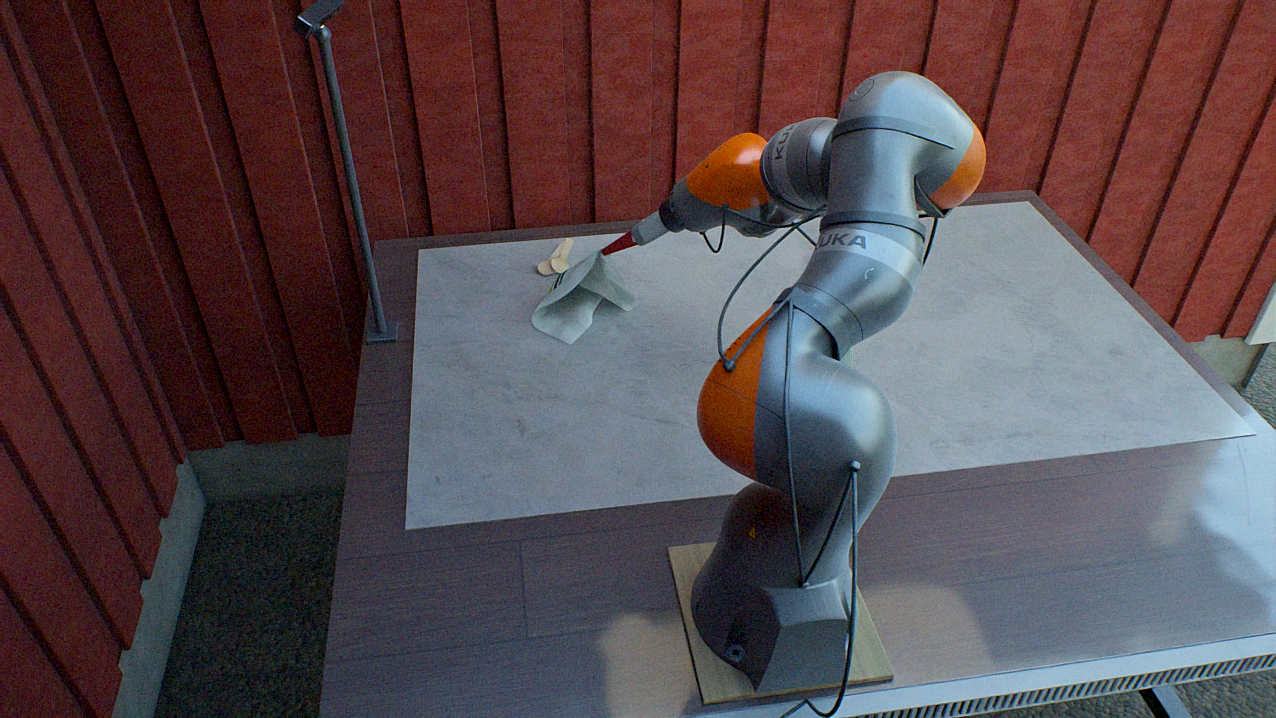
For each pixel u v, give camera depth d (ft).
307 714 7.210
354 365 8.235
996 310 6.384
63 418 6.263
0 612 5.299
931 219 7.359
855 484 3.388
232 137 6.822
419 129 6.940
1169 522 4.882
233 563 8.386
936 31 7.076
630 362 5.979
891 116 3.775
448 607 4.517
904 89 3.811
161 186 6.903
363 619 4.466
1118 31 7.299
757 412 3.520
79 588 6.281
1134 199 8.344
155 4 6.125
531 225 7.584
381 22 6.483
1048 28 7.196
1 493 5.334
